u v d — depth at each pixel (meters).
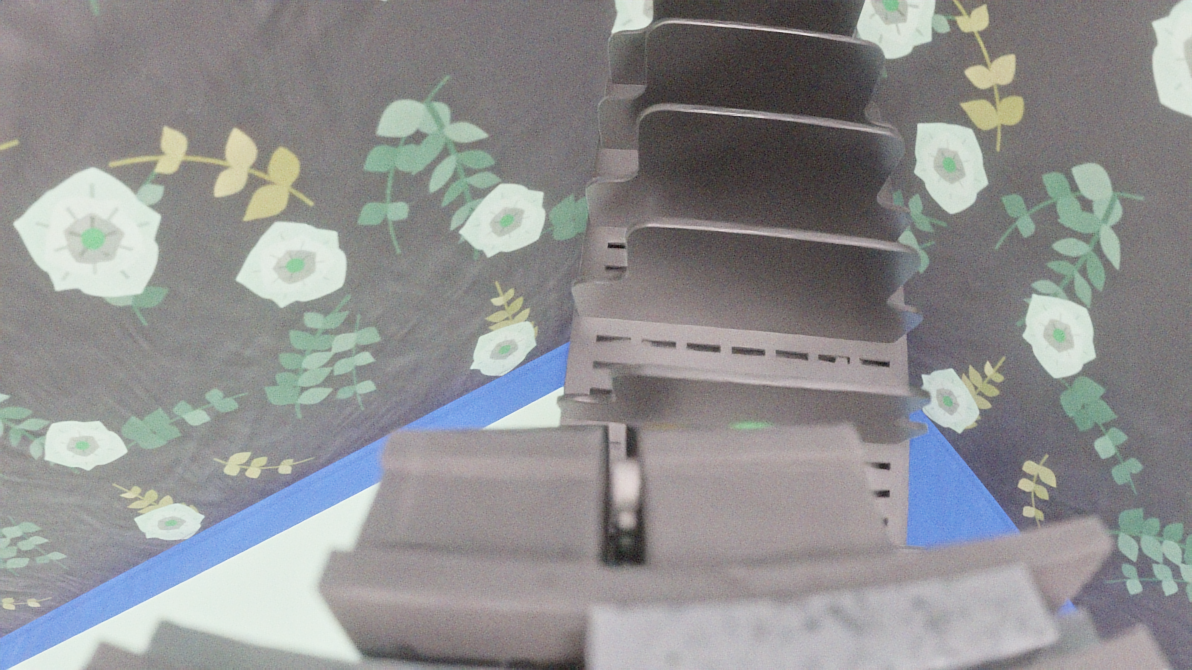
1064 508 0.379
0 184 0.177
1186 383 0.243
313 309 0.368
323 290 0.362
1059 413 0.358
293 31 0.229
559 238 0.455
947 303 0.432
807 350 0.216
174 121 0.223
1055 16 0.234
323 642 0.419
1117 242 0.264
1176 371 0.249
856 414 0.157
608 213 0.229
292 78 0.247
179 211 0.259
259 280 0.325
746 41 0.178
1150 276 0.249
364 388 0.460
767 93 0.202
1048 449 0.380
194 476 0.413
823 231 0.218
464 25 0.277
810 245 0.149
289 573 0.452
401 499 0.057
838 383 0.134
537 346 0.556
